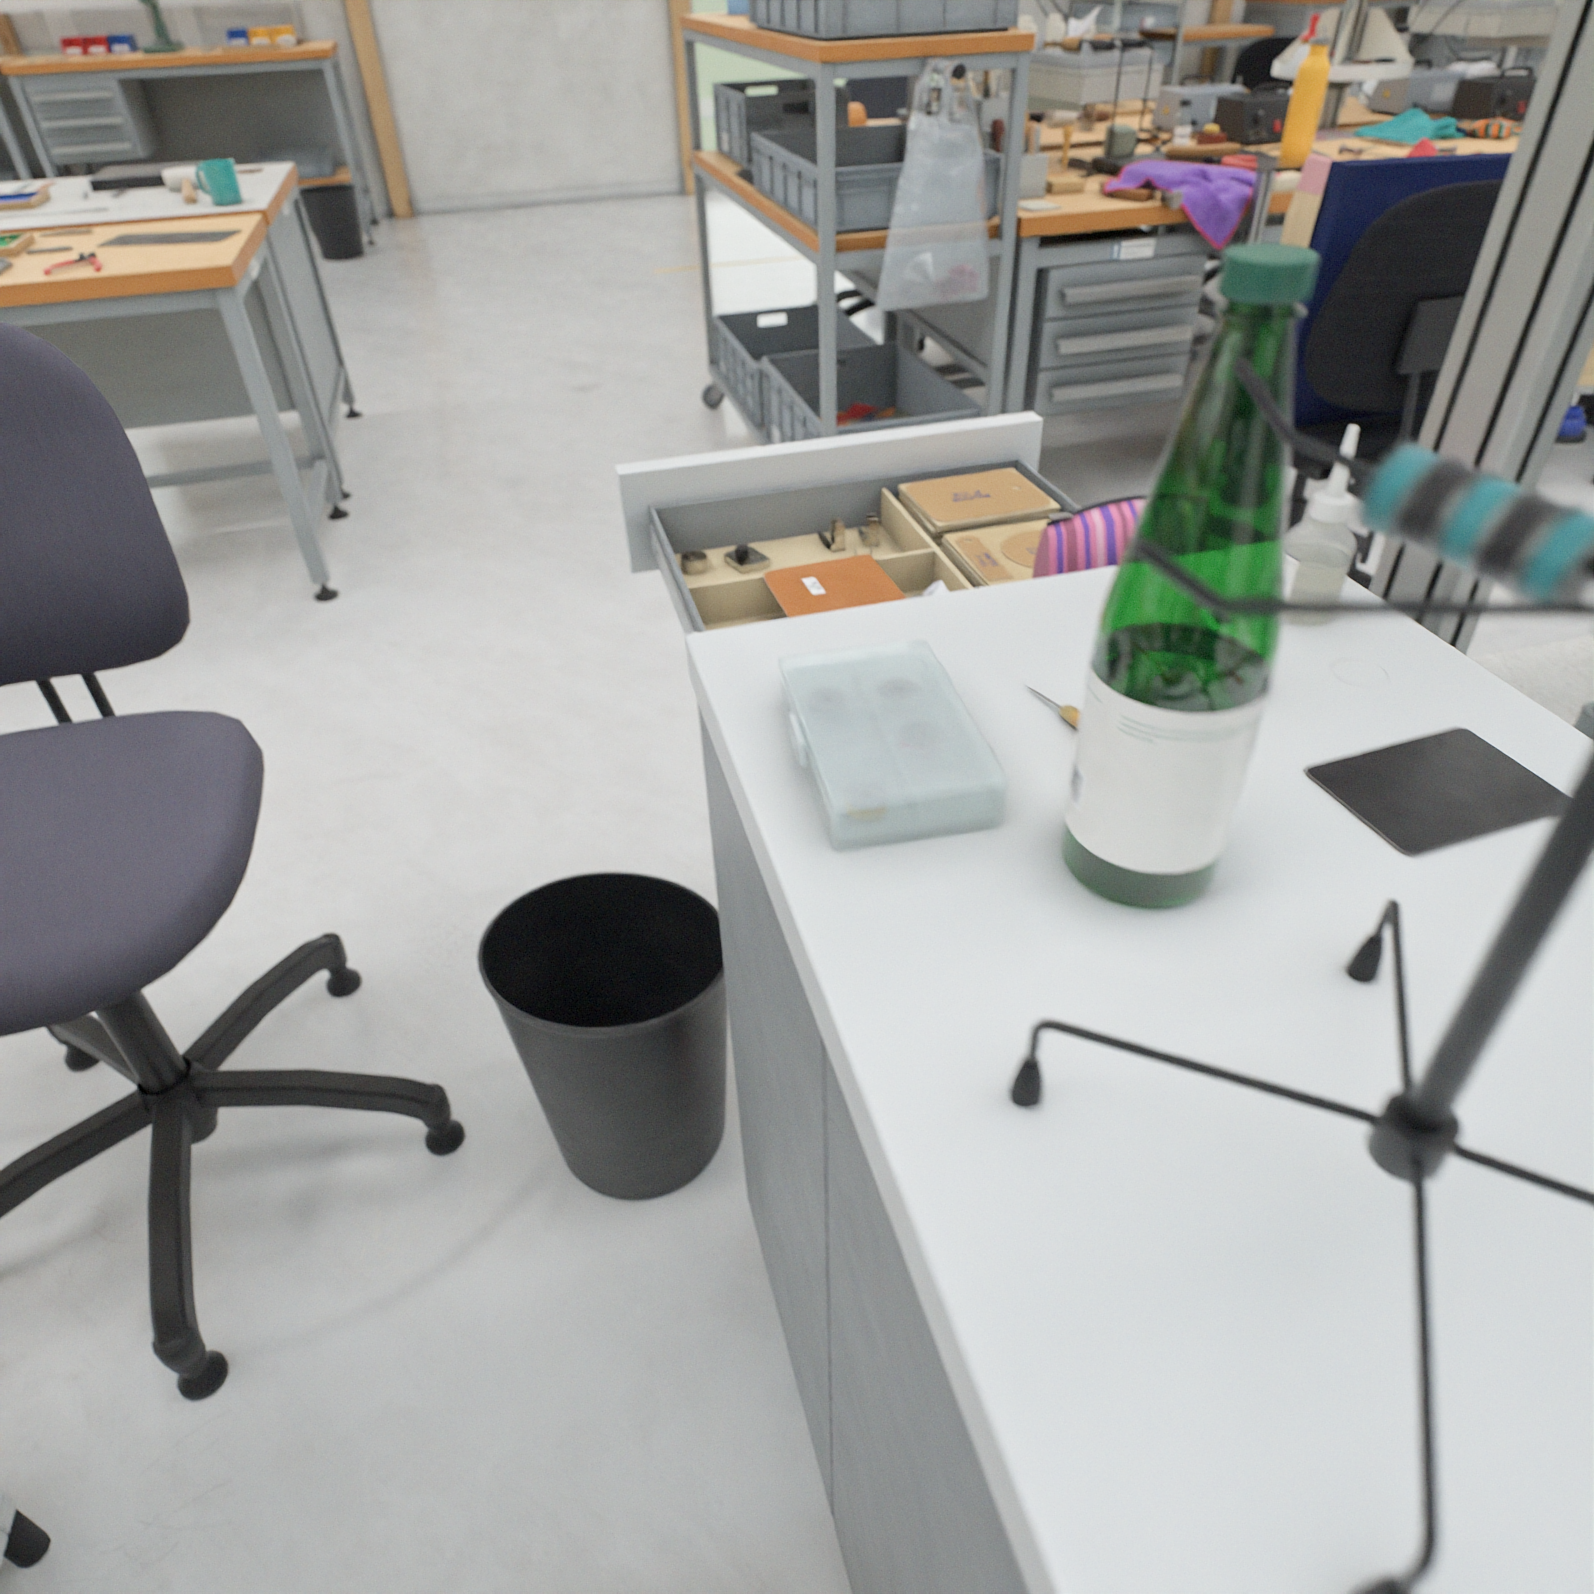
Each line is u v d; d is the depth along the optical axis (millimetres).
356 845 1926
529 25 6248
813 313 3555
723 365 3482
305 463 2953
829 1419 861
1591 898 553
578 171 6742
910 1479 559
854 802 610
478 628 2535
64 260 2278
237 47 5382
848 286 4948
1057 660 751
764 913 689
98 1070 1550
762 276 5148
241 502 3174
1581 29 662
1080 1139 452
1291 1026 495
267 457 3457
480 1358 1215
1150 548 237
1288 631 772
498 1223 1344
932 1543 533
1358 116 3379
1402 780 630
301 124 6104
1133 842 530
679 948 1389
